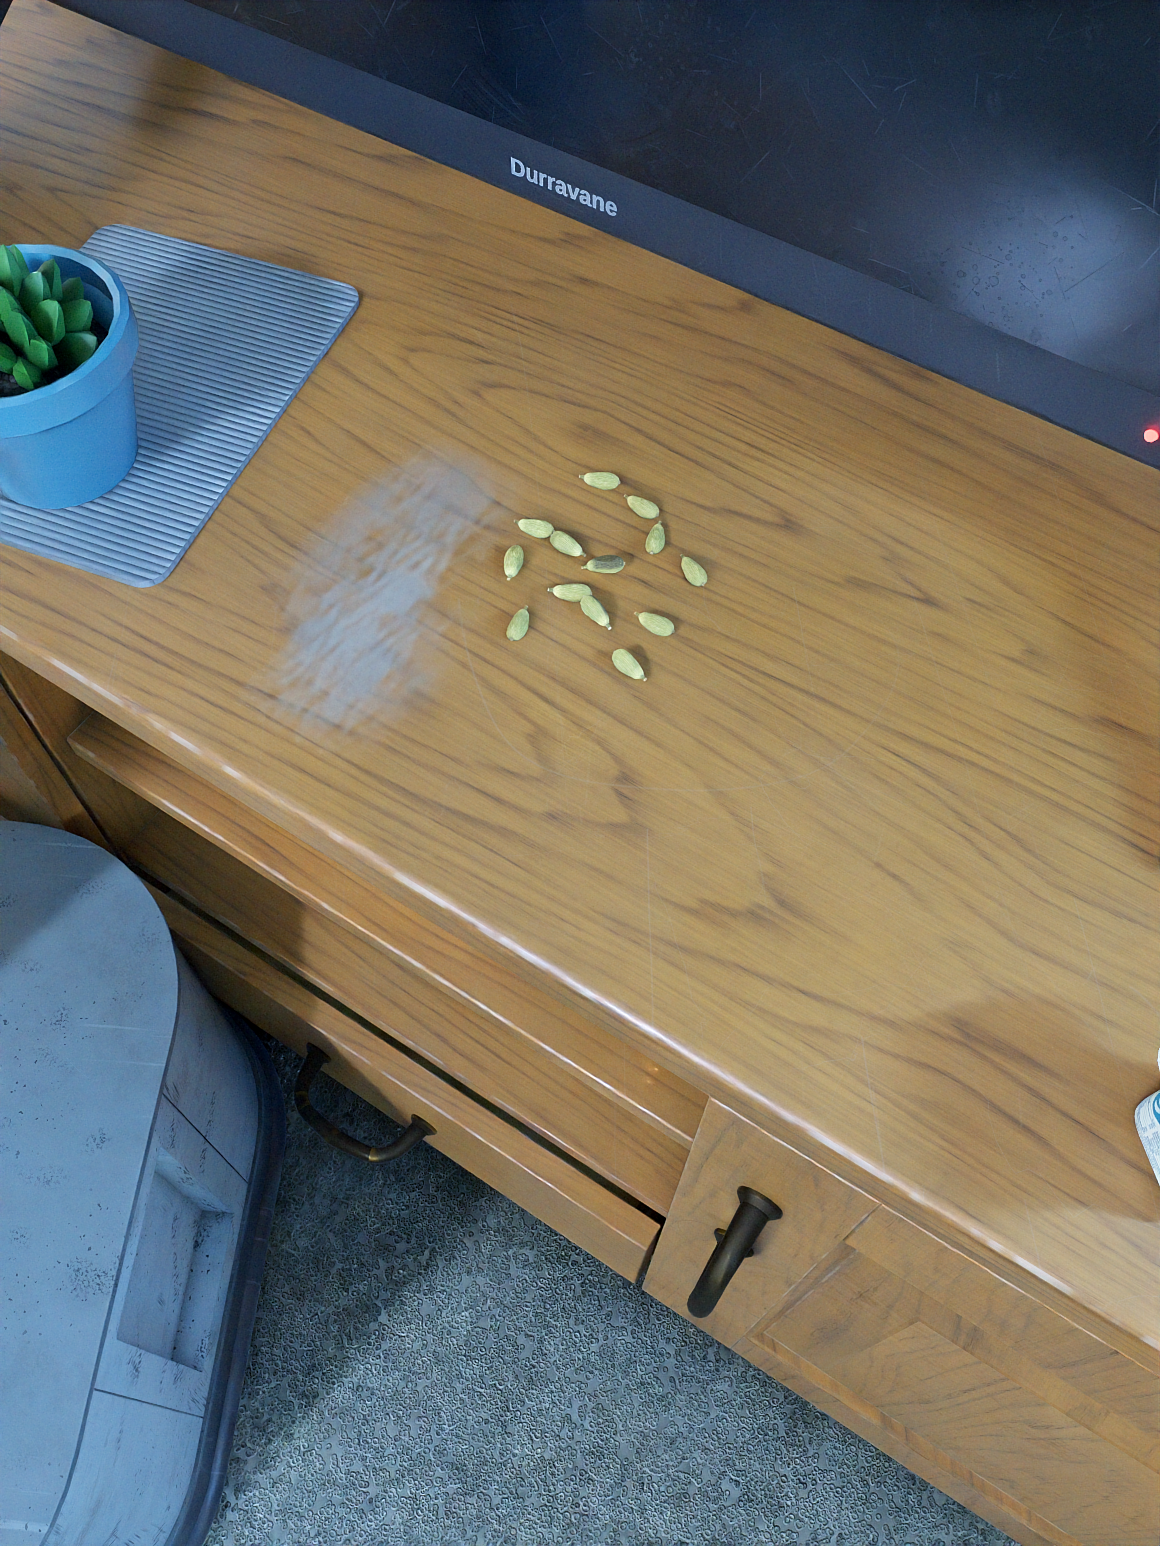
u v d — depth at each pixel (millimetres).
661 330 621
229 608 531
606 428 587
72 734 742
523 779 491
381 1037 835
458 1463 862
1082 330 445
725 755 497
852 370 609
